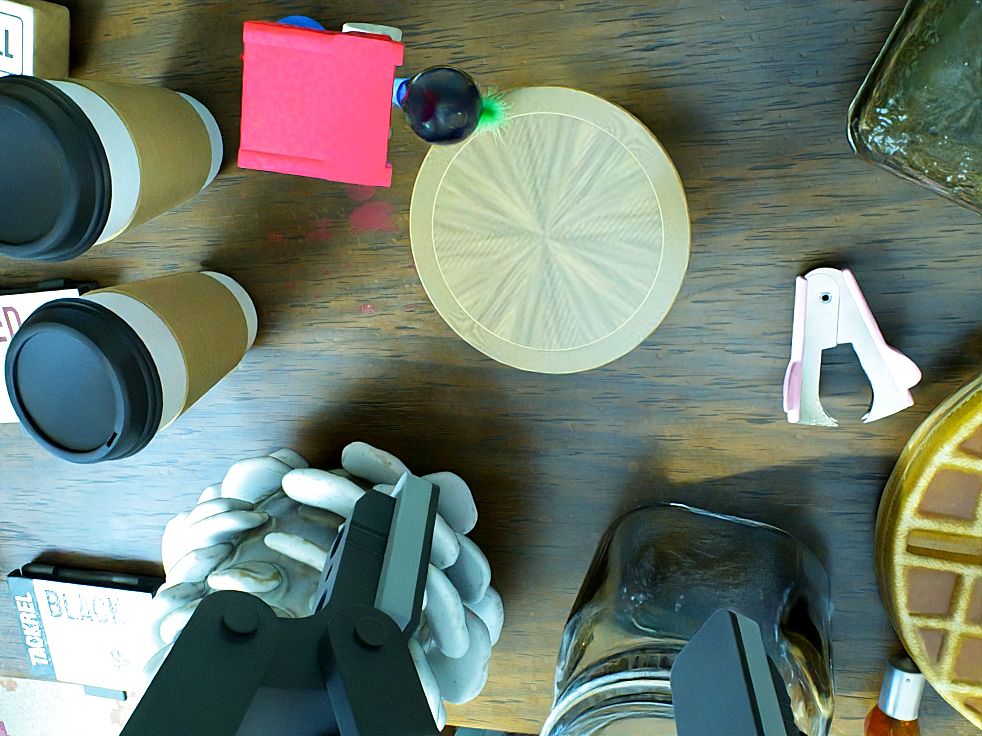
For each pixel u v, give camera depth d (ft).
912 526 1.166
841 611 1.369
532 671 1.562
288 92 0.878
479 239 1.121
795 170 1.193
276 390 1.527
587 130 1.043
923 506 1.159
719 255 1.255
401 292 1.406
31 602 1.772
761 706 0.561
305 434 1.539
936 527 1.158
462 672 1.359
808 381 1.201
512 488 1.460
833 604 1.369
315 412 1.519
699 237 1.254
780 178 1.201
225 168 1.423
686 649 0.652
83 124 1.101
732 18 1.157
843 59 1.137
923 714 1.385
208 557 1.270
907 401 1.164
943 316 1.199
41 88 1.097
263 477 1.388
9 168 1.116
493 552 1.508
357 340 1.454
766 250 1.235
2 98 1.083
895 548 1.181
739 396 1.309
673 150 1.228
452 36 1.262
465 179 1.102
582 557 1.464
